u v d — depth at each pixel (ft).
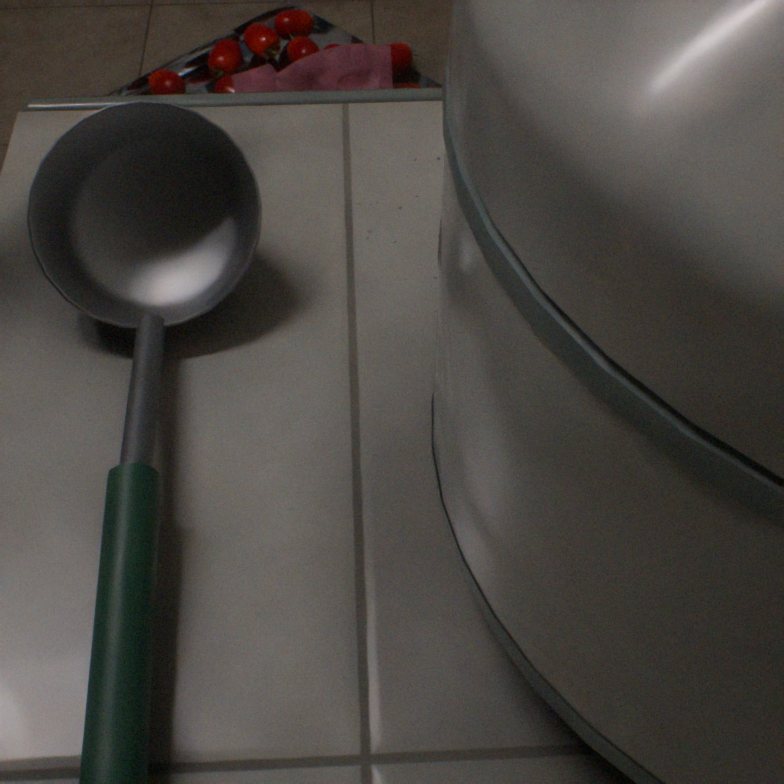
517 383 0.717
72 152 1.283
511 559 0.845
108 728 0.911
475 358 0.782
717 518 0.607
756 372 0.523
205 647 1.038
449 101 0.765
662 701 0.766
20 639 1.043
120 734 0.908
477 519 0.890
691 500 0.614
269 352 1.276
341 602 1.069
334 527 1.124
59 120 1.553
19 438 1.195
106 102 1.579
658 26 0.547
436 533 1.119
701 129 0.518
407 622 1.056
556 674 0.868
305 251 1.384
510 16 0.608
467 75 0.668
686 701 0.743
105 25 6.539
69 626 1.052
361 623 1.055
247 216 1.303
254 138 1.528
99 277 1.323
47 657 1.031
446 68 0.791
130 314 1.288
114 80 6.187
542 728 0.989
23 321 1.306
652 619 0.713
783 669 0.656
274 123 1.550
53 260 1.268
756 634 0.649
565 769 0.965
